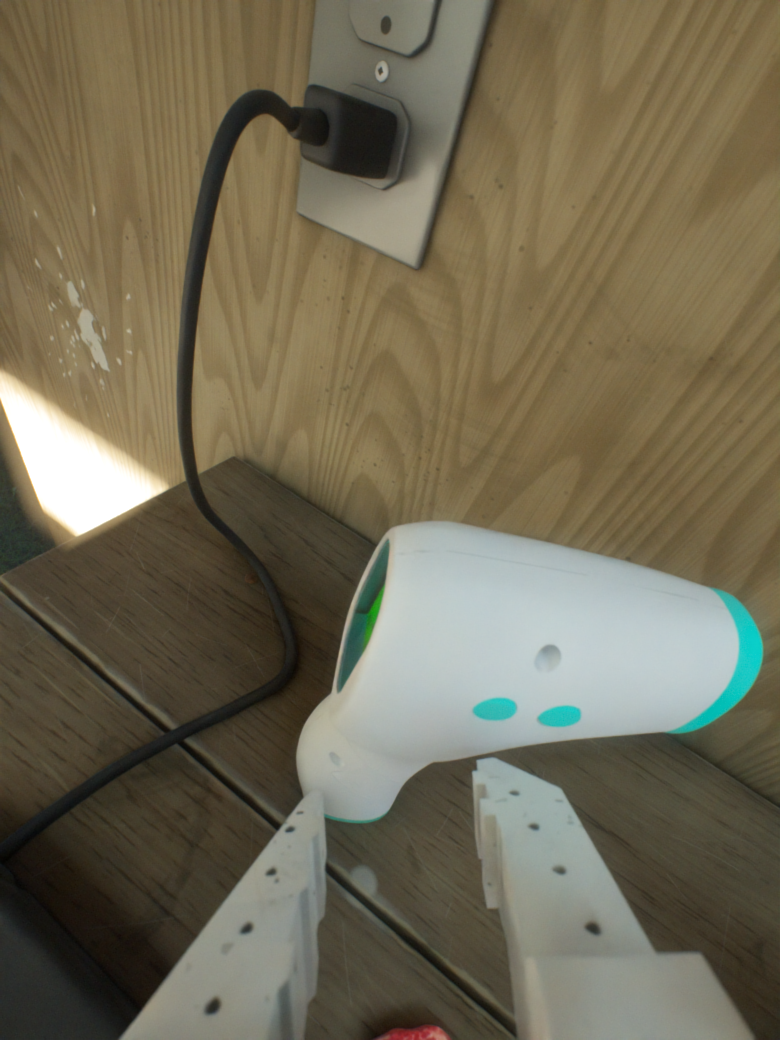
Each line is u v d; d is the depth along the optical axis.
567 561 0.095
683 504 0.194
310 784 0.157
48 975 0.104
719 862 0.213
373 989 0.152
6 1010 0.099
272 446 0.310
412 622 0.085
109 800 0.168
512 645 0.085
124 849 0.160
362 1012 0.147
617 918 0.059
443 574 0.087
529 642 0.085
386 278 0.210
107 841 0.160
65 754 0.175
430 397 0.230
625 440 0.193
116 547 0.247
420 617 0.085
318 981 0.150
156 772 0.178
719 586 0.204
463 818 0.197
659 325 0.167
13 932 0.107
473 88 0.160
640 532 0.210
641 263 0.161
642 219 0.154
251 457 0.328
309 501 0.320
